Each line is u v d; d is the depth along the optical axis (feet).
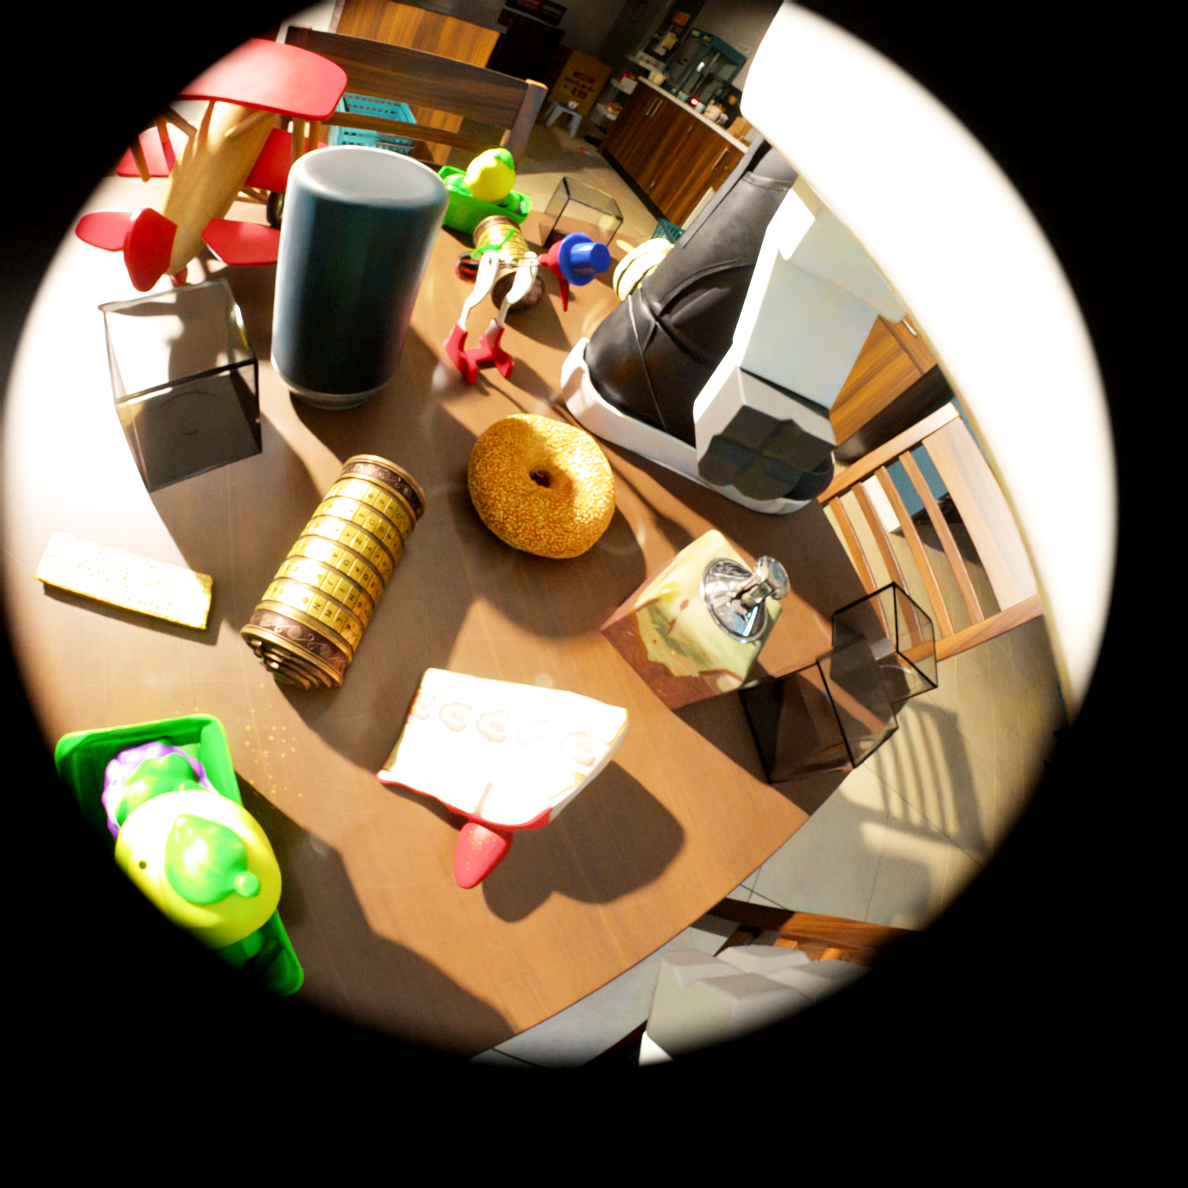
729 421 0.219
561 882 0.693
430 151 6.395
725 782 0.933
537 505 0.933
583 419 1.296
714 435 0.233
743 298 0.926
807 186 0.172
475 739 0.677
